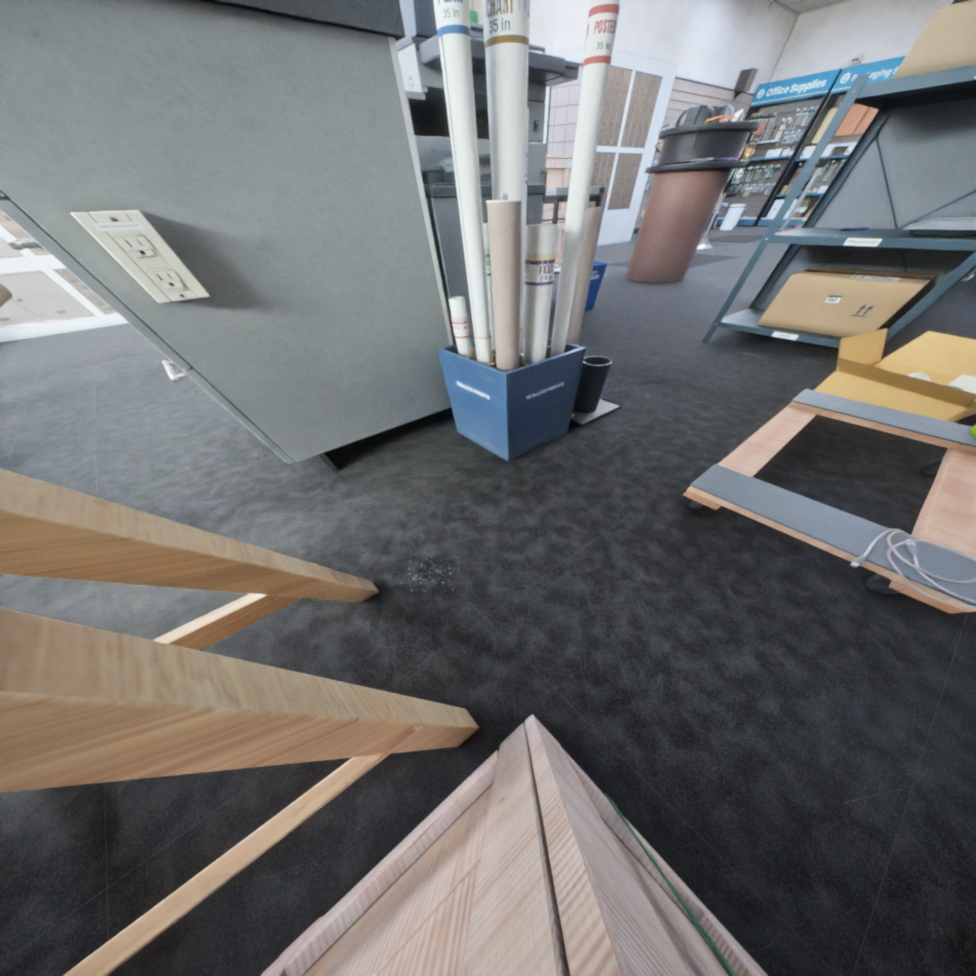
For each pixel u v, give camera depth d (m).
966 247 0.965
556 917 0.114
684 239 2.505
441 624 0.592
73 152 0.366
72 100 0.345
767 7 4.661
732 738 0.456
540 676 0.523
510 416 0.788
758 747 0.448
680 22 3.451
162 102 0.376
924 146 1.099
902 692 0.491
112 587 0.674
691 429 1.052
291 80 0.417
